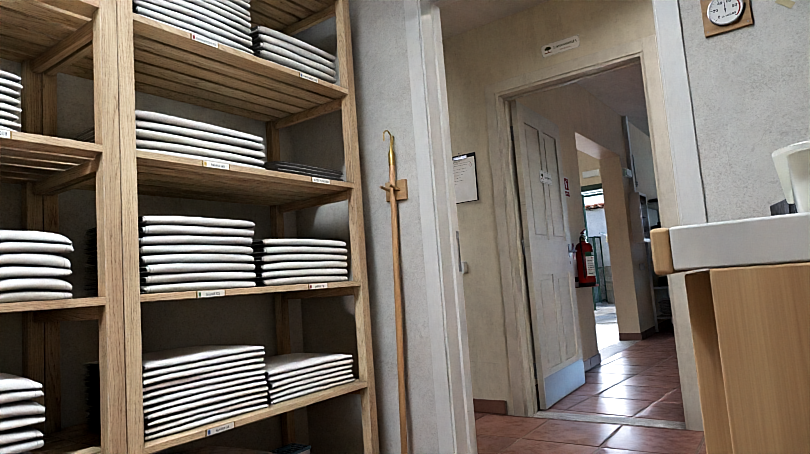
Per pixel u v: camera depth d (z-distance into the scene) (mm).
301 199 2335
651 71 3064
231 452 1862
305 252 1962
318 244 2012
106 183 1381
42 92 1711
